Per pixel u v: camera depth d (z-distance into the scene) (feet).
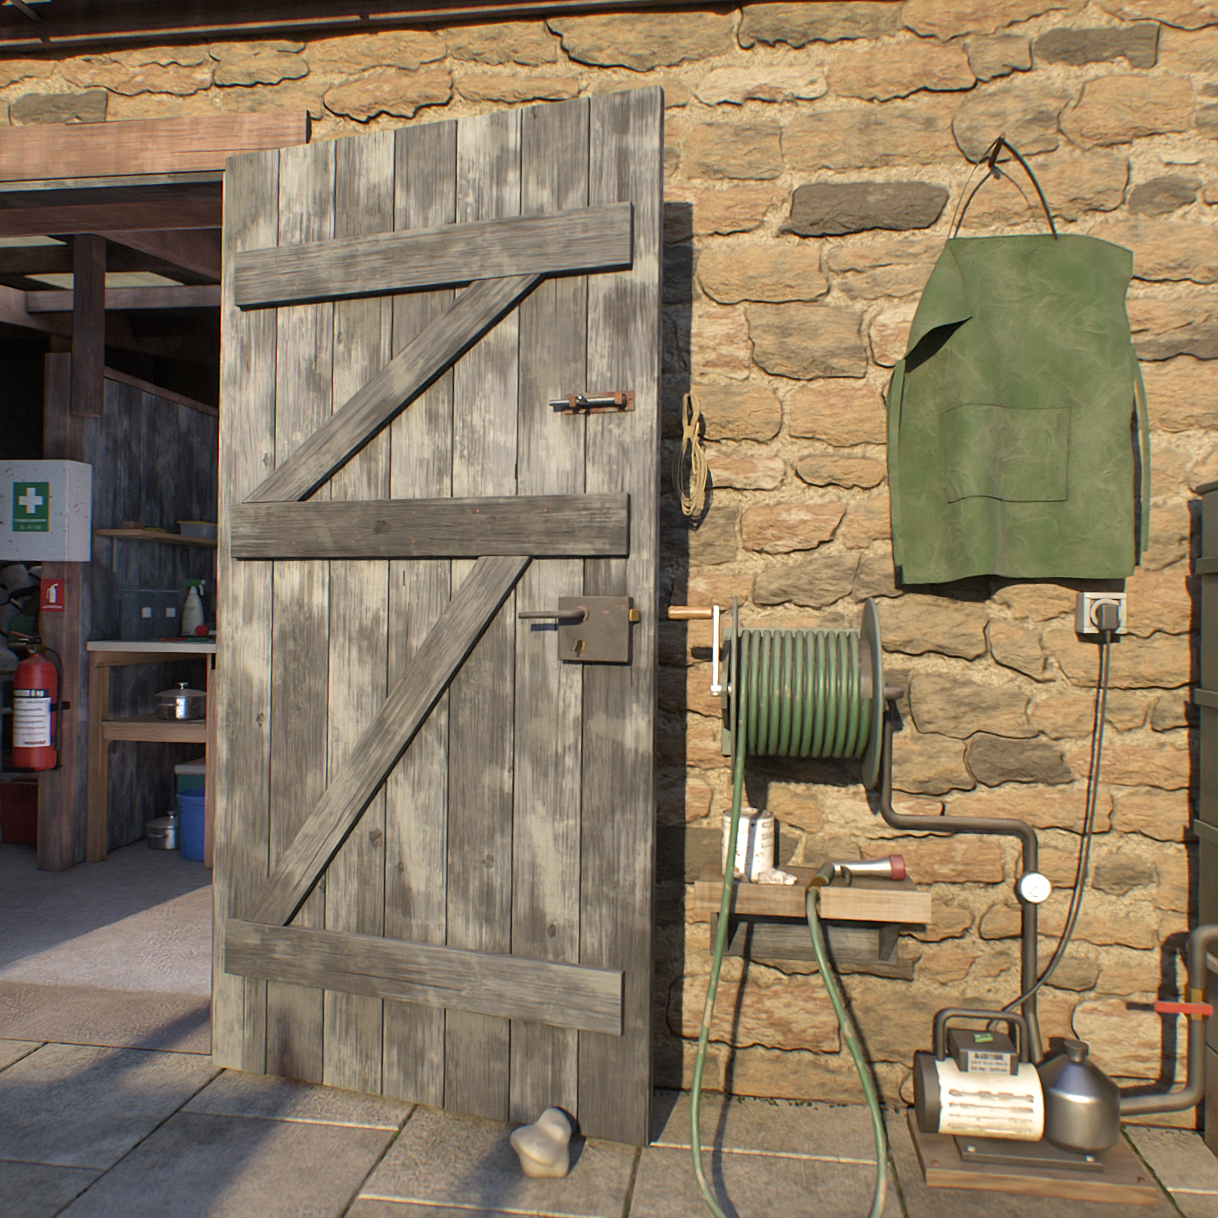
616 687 6.714
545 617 6.629
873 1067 7.477
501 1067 6.960
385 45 8.031
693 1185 6.345
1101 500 6.967
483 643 7.042
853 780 7.511
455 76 7.985
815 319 7.546
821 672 6.370
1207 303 7.189
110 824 14.625
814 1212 6.077
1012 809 7.346
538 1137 6.381
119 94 8.385
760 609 7.631
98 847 14.062
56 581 13.605
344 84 8.096
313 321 7.538
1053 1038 7.289
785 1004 7.515
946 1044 7.373
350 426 7.332
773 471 7.611
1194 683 7.187
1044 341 7.156
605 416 6.761
